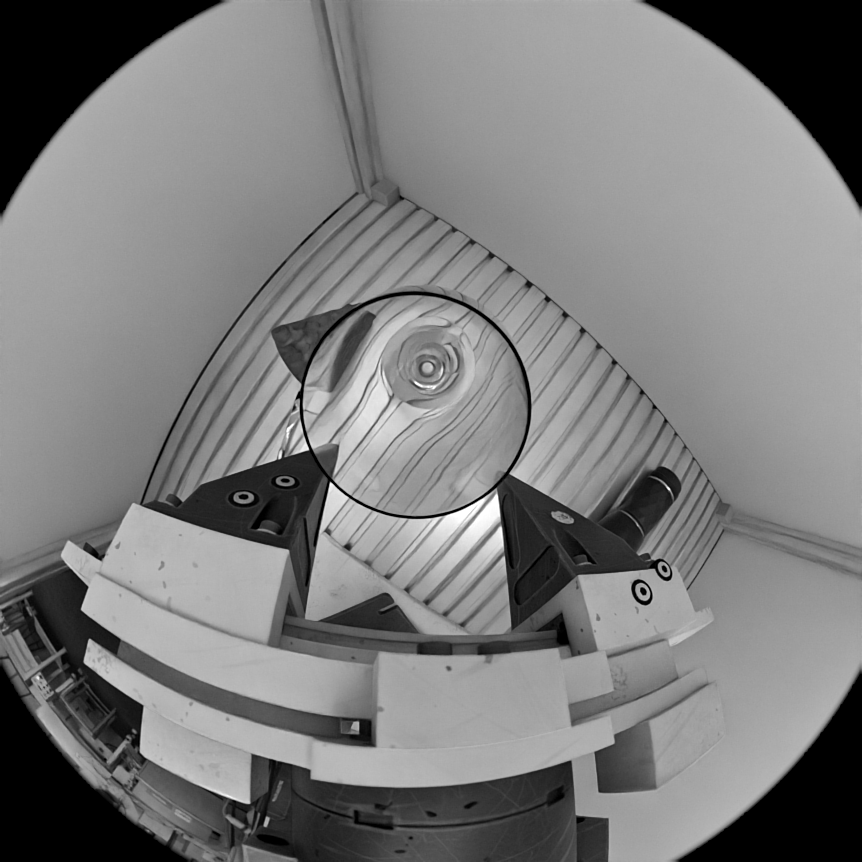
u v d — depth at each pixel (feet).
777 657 0.487
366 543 1.268
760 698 0.414
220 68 0.195
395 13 0.203
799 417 0.505
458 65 0.382
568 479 1.290
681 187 0.385
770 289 0.373
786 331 0.400
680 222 0.477
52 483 0.517
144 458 1.105
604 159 0.476
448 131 0.677
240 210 0.759
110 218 0.328
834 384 0.299
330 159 0.880
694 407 1.038
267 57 0.255
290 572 0.194
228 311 1.119
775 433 0.660
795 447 0.582
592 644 0.178
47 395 0.403
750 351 0.578
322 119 0.652
